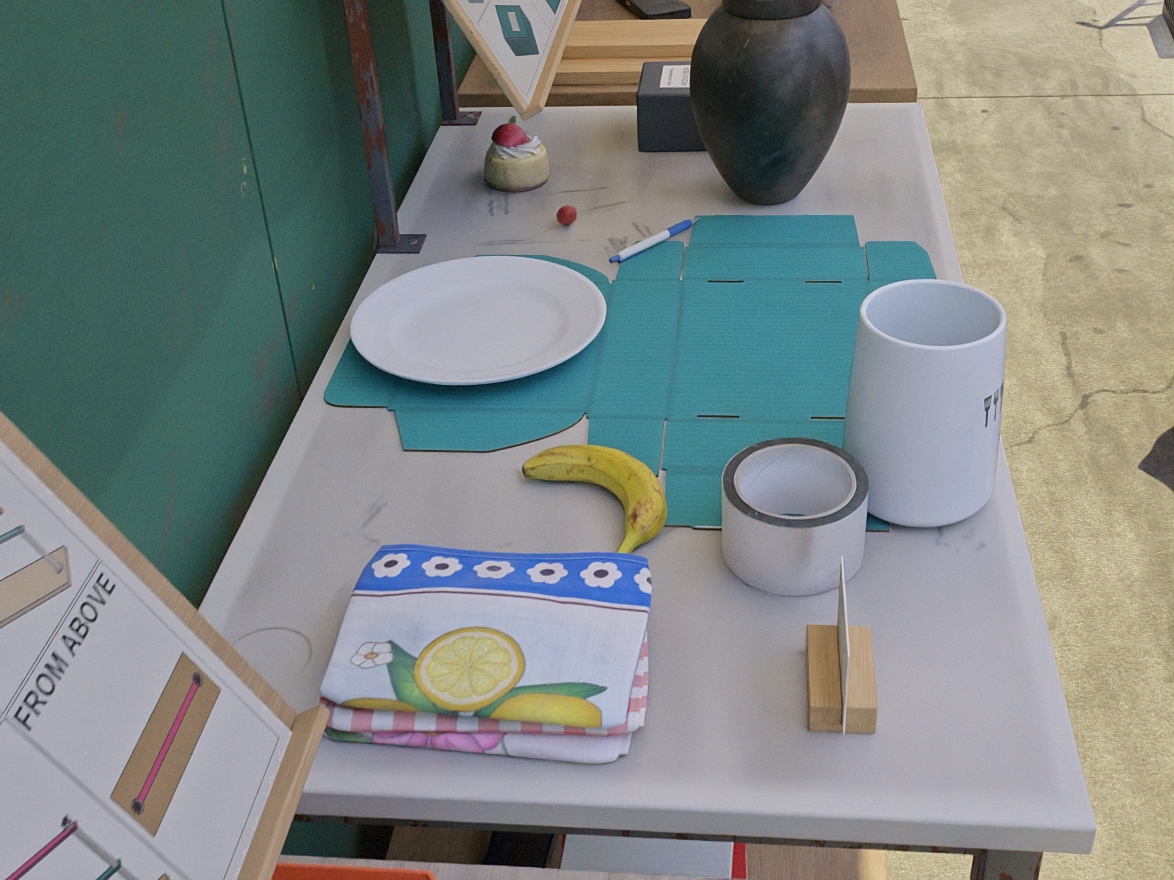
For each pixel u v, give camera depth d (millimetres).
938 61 4109
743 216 1581
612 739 923
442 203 1659
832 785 897
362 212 1612
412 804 912
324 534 1140
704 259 1500
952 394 1027
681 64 1791
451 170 1738
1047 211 3262
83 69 943
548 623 970
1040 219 3230
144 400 1044
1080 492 2377
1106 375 2673
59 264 914
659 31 2021
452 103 1854
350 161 1561
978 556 1076
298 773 692
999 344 1030
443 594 999
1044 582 2192
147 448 1050
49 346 902
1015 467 2445
